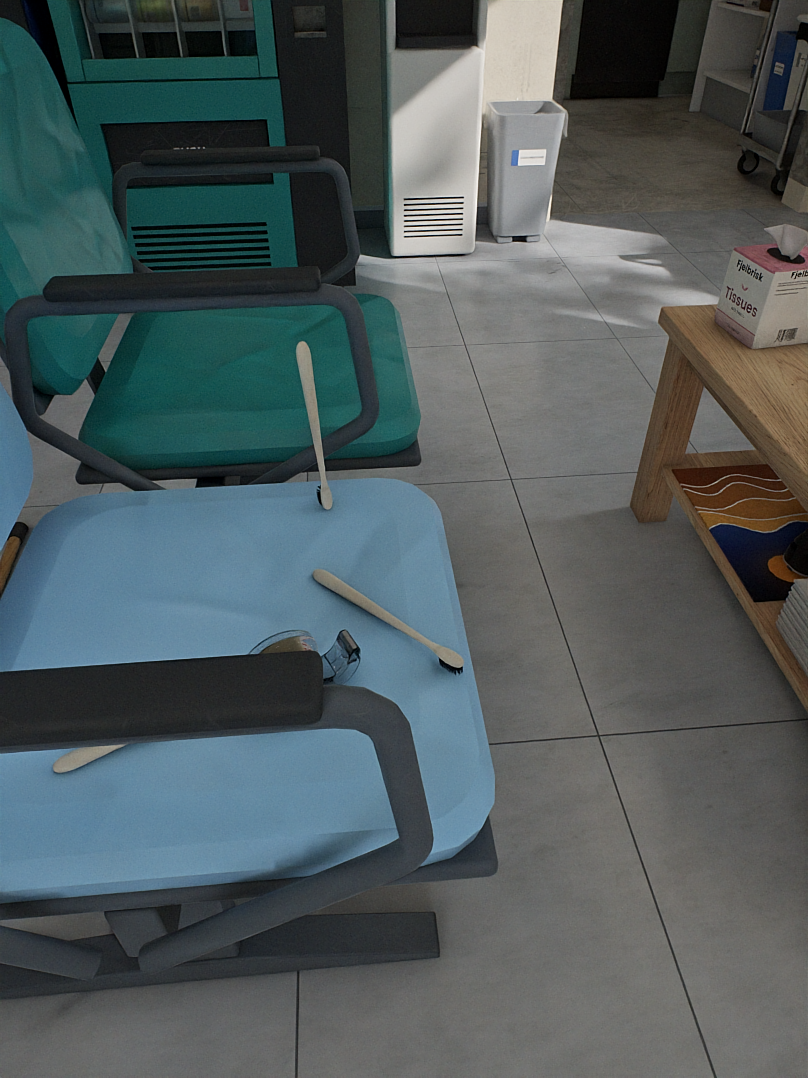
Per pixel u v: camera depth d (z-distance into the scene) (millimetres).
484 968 892
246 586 732
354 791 562
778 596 1167
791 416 1031
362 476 1673
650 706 1183
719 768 1097
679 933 920
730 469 1434
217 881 555
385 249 2804
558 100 2766
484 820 570
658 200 3253
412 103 2397
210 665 372
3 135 864
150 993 874
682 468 1443
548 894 958
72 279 770
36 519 1563
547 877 975
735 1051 825
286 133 2108
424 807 442
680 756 1113
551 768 1099
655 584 1398
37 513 1578
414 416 1009
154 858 536
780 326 1171
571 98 5039
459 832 556
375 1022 849
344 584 720
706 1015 852
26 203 885
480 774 581
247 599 718
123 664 374
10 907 549
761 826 1027
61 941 537
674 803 1055
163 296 767
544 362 2090
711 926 926
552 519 1550
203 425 972
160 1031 844
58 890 539
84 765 579
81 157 1085
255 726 356
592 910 942
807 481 925
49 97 1016
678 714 1171
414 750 408
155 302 779
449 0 2322
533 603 1362
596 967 891
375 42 2604
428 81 2362
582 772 1094
